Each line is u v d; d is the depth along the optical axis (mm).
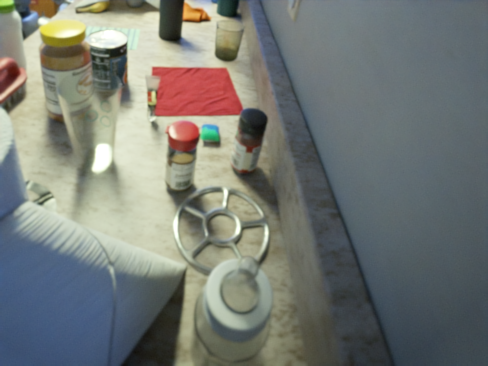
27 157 519
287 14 747
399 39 313
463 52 232
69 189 477
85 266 231
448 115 239
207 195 500
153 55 881
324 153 458
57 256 209
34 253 192
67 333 216
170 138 452
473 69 221
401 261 268
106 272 251
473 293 194
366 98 363
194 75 812
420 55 280
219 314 257
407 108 289
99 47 660
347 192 378
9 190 185
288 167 463
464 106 225
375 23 361
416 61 284
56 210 442
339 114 426
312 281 332
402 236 272
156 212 462
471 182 210
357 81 388
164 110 673
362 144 359
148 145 580
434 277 229
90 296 232
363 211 339
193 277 388
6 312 176
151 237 427
